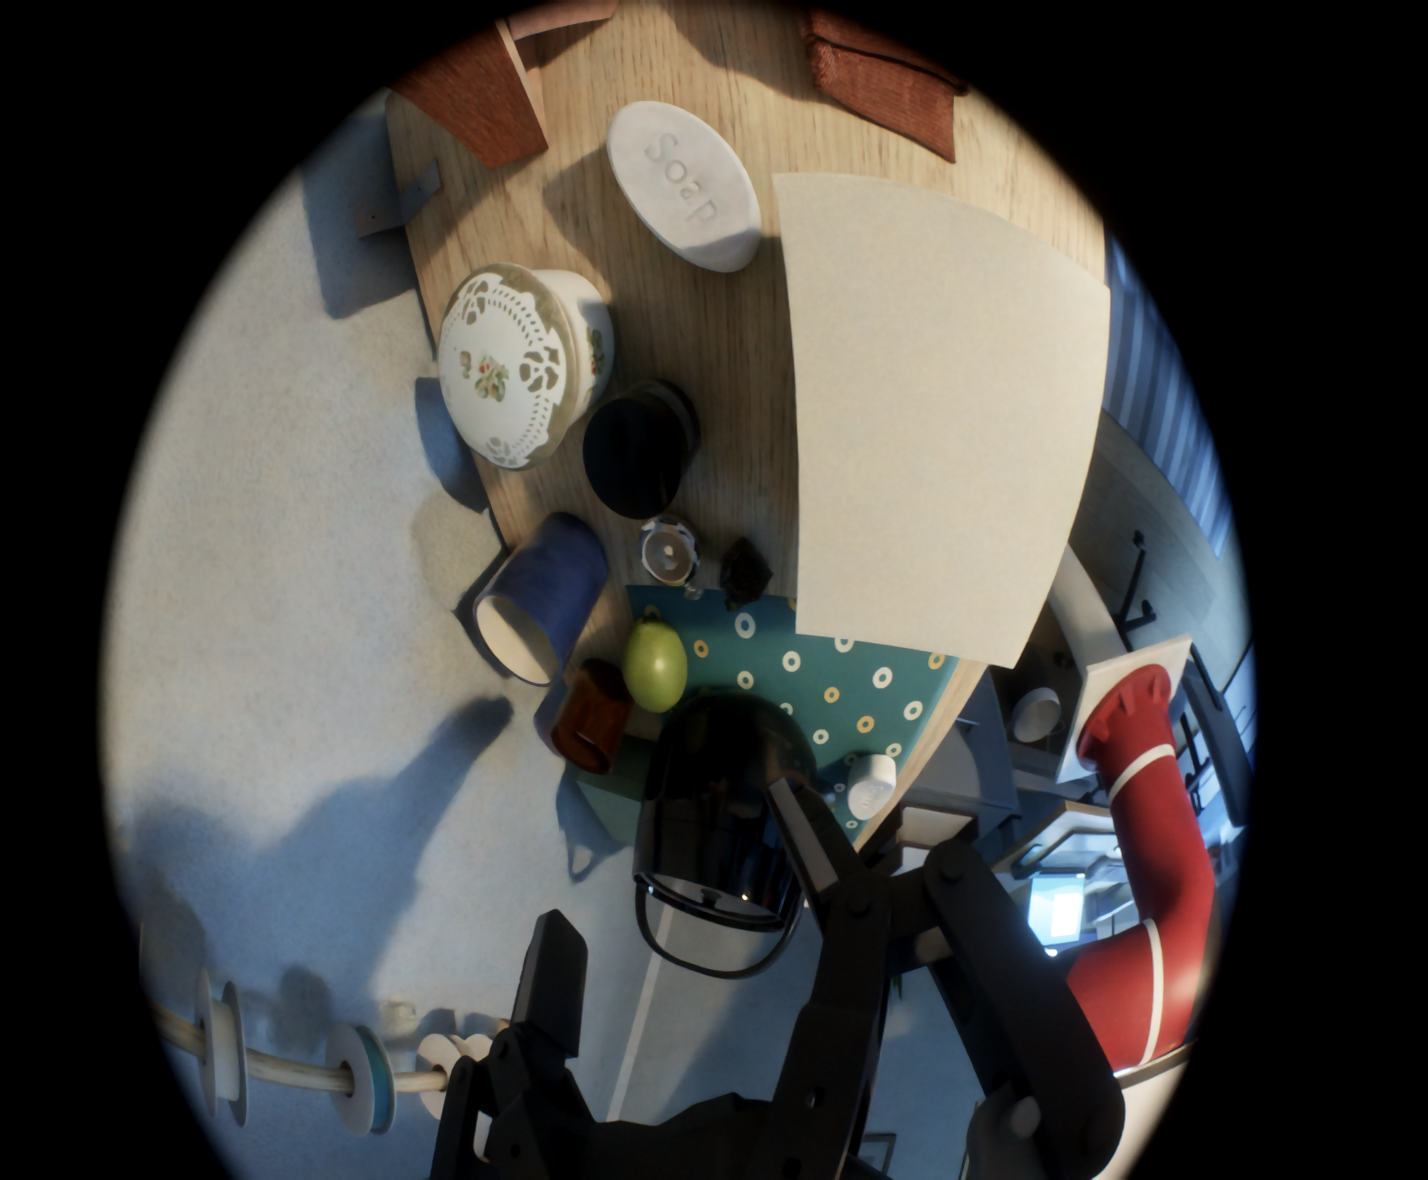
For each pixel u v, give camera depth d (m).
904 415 0.078
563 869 0.506
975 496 0.083
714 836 0.241
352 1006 0.156
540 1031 0.073
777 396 0.152
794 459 0.175
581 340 0.120
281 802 0.119
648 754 0.450
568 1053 0.078
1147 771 0.125
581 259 0.115
